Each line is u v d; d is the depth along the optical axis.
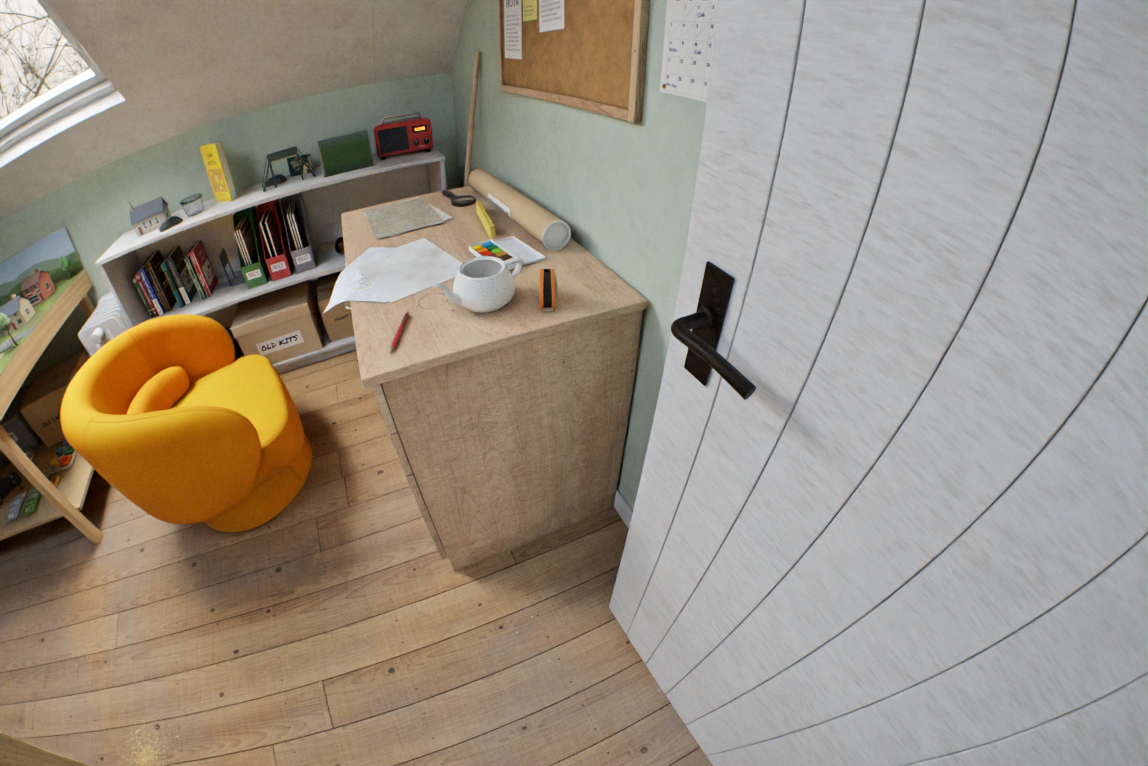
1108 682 0.139
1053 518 0.195
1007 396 0.218
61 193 1.133
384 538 1.374
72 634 0.909
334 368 2.013
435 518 1.092
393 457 1.627
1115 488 0.149
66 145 0.950
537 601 1.241
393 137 1.679
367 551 1.334
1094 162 0.121
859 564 0.382
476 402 0.911
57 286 1.269
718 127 0.377
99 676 0.842
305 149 1.692
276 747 0.851
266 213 1.697
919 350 0.277
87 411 0.818
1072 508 0.181
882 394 0.319
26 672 0.731
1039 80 0.130
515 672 1.083
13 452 0.826
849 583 0.399
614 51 0.727
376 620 1.167
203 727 0.839
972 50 0.158
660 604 0.875
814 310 0.359
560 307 0.905
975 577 0.261
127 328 1.431
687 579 0.735
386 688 1.023
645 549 0.859
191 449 0.954
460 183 2.167
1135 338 0.127
